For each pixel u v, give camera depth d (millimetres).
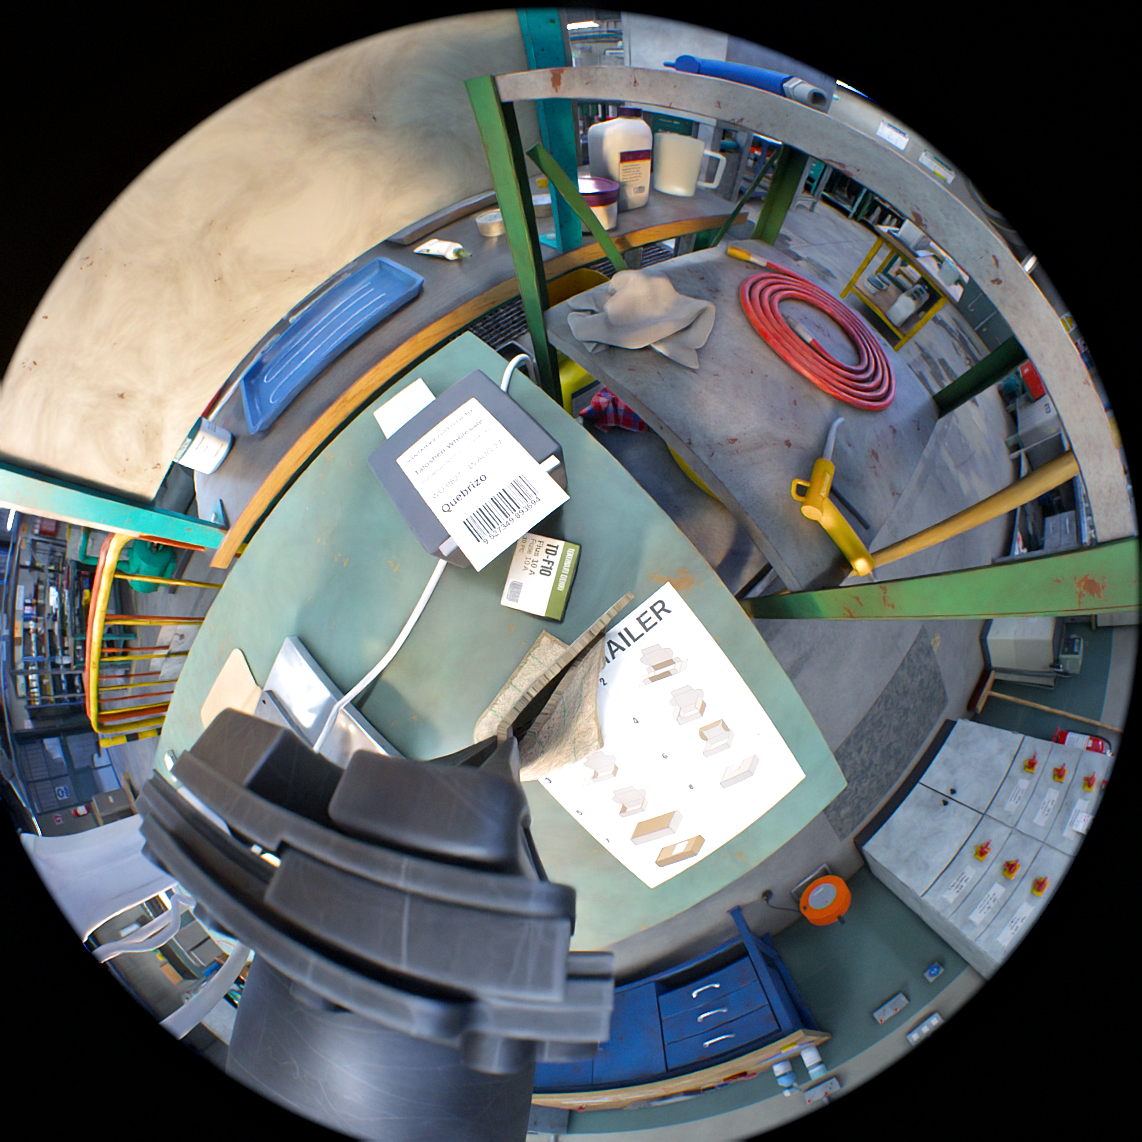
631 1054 352
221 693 319
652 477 678
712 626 268
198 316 111
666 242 619
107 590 255
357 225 152
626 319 296
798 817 240
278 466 339
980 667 845
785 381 323
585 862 261
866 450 304
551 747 173
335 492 317
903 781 891
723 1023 353
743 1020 322
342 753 273
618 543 282
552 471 239
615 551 281
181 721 338
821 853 925
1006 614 68
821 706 1009
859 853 882
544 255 320
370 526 308
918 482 996
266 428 340
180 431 185
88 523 114
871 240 1069
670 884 249
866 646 999
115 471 127
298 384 318
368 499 310
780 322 316
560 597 261
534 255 265
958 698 868
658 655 271
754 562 642
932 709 899
